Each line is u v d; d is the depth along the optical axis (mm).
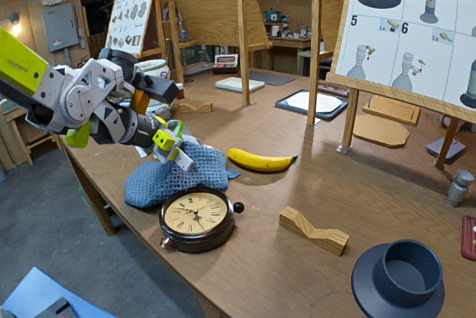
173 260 375
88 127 304
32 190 1928
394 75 388
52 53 2250
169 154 401
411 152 604
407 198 458
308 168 570
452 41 310
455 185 400
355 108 574
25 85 181
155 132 410
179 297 1154
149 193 491
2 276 1116
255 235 415
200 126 788
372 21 396
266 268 358
